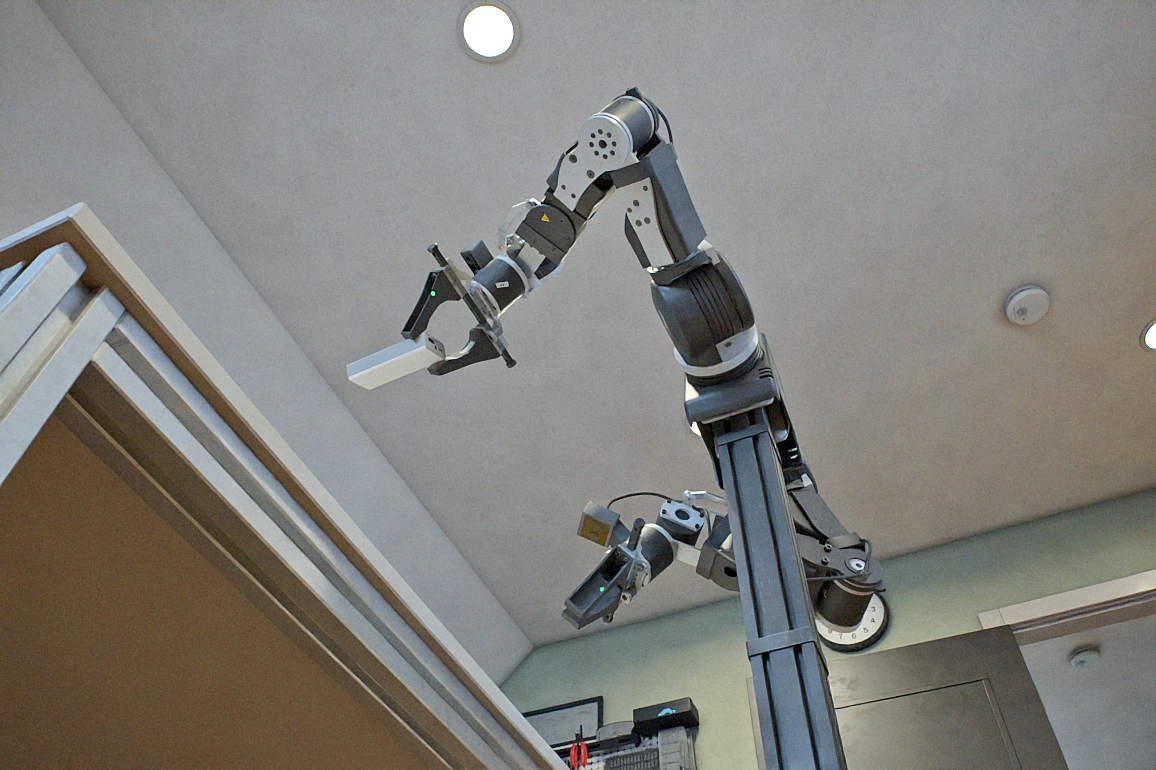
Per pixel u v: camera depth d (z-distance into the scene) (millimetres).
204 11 2002
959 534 3186
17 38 1976
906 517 3124
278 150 2227
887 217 2352
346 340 2617
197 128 2186
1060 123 2175
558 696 3410
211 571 635
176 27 2024
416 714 670
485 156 2241
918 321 2572
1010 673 2706
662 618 3487
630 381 2720
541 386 2732
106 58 2069
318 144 2217
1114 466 2963
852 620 1019
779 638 804
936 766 2579
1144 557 2864
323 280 2481
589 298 2522
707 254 977
